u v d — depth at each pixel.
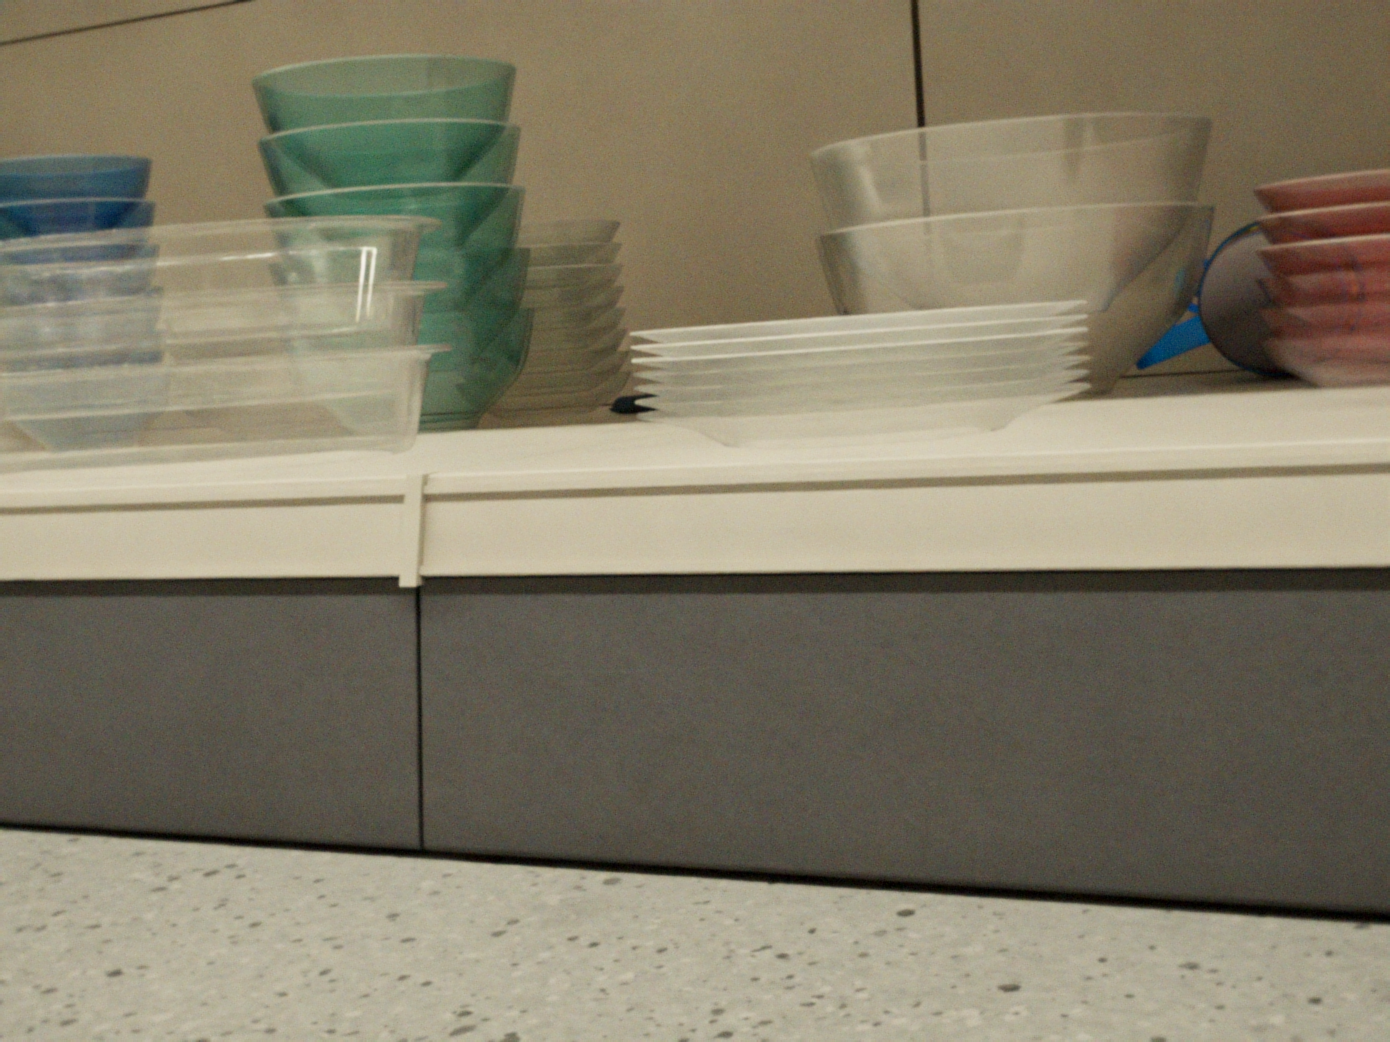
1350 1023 0.541
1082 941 0.627
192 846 0.836
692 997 0.600
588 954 0.649
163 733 0.845
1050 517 0.669
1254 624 0.638
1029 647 0.672
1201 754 0.645
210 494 0.834
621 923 0.682
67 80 1.728
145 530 0.851
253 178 1.651
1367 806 0.622
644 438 0.960
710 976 0.618
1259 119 1.283
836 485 0.706
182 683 0.841
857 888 0.704
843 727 0.703
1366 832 0.622
